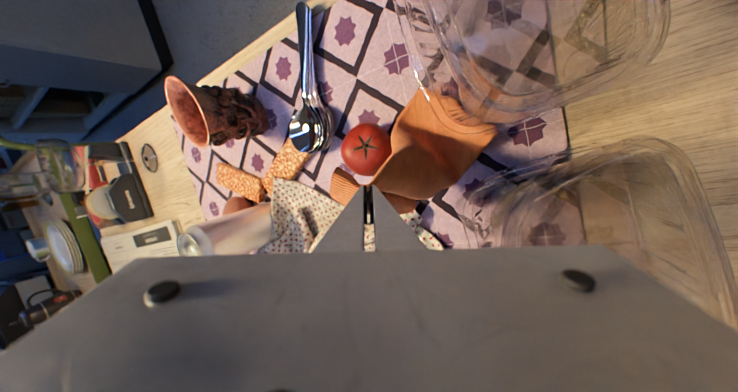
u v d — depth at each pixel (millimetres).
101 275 990
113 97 2233
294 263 71
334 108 396
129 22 1757
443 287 62
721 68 224
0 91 1925
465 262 70
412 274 66
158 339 51
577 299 57
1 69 1511
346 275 66
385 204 161
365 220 175
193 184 623
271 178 471
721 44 221
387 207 156
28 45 1405
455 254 73
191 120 411
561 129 276
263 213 453
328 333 51
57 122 2490
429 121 324
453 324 52
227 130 398
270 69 435
